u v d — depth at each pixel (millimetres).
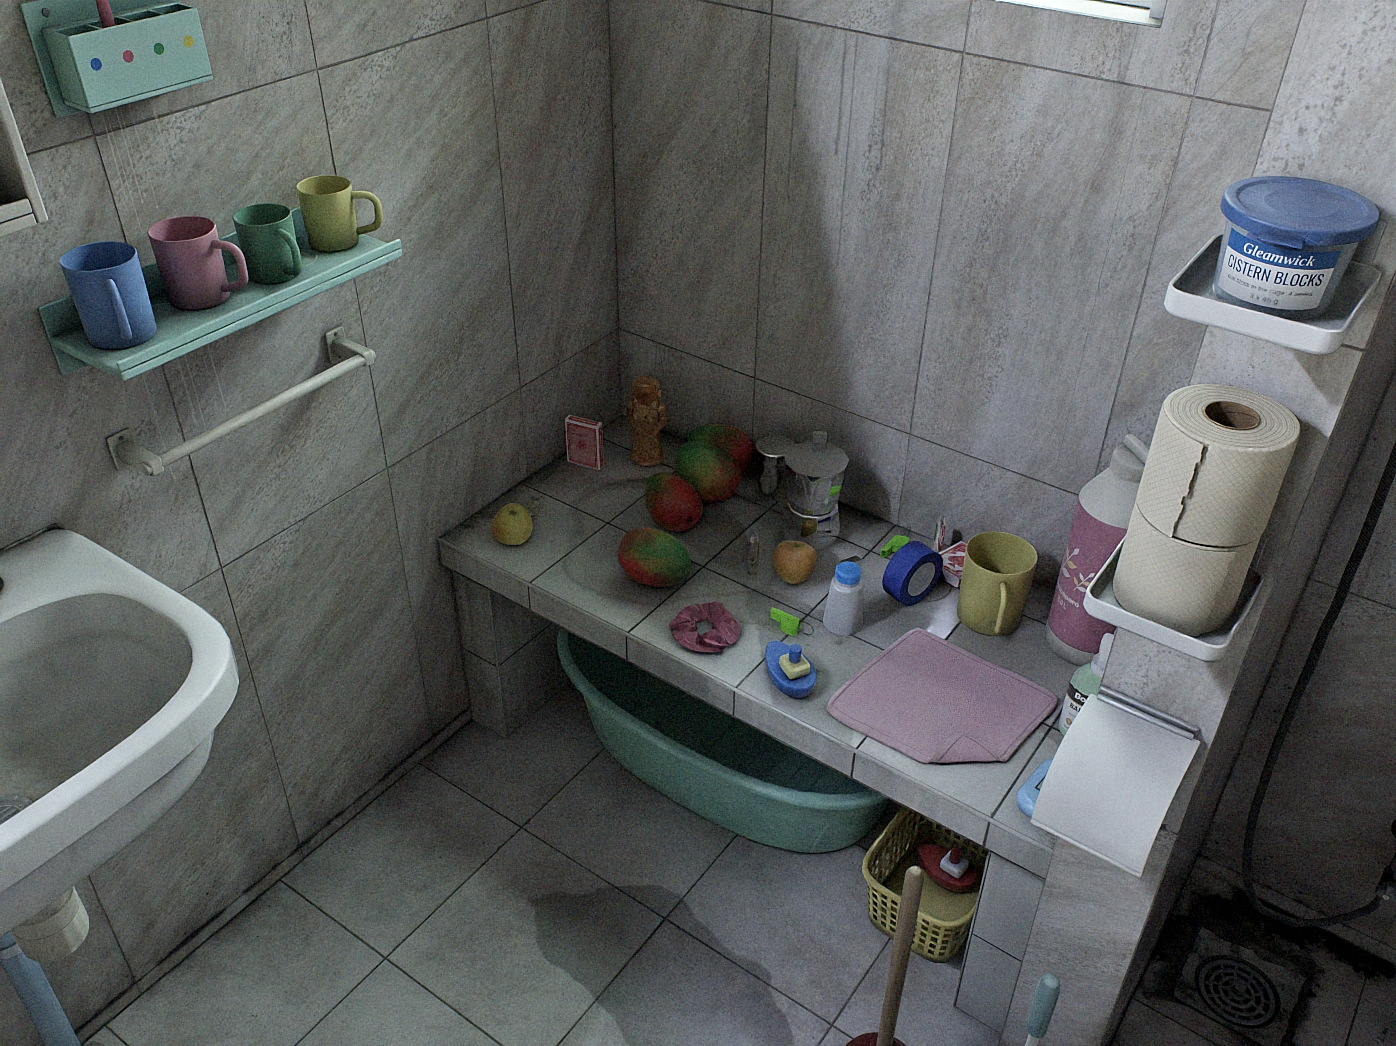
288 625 1840
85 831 1151
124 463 1500
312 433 1740
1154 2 1501
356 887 2026
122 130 1357
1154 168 1561
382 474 1888
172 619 1326
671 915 1990
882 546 2046
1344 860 1906
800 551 1920
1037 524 1931
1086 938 1516
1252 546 1035
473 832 2118
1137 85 1525
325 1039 1816
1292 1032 1850
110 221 1383
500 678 2198
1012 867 1637
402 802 2169
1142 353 1690
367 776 2133
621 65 1972
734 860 2078
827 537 2021
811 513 1996
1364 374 1085
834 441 2094
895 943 1558
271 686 1858
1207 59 1465
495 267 1930
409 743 2199
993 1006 1809
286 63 1494
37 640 1358
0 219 1141
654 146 2012
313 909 1993
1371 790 1818
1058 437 1832
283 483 1730
